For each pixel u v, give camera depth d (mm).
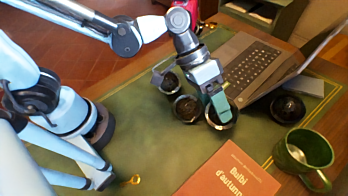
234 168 383
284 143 347
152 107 541
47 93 320
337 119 454
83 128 410
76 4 203
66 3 197
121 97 579
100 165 317
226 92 521
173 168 426
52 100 328
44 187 94
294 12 1323
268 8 1425
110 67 1816
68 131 399
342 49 1213
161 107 537
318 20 1400
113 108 555
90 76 1768
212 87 318
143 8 2501
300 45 1607
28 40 2312
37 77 313
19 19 2697
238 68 573
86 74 1792
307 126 451
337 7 1271
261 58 589
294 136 391
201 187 368
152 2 2518
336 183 402
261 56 596
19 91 295
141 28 290
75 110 386
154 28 295
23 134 182
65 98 371
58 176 255
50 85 336
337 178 416
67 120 377
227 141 421
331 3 1283
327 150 338
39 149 497
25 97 302
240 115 491
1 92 1476
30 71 294
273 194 347
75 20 239
